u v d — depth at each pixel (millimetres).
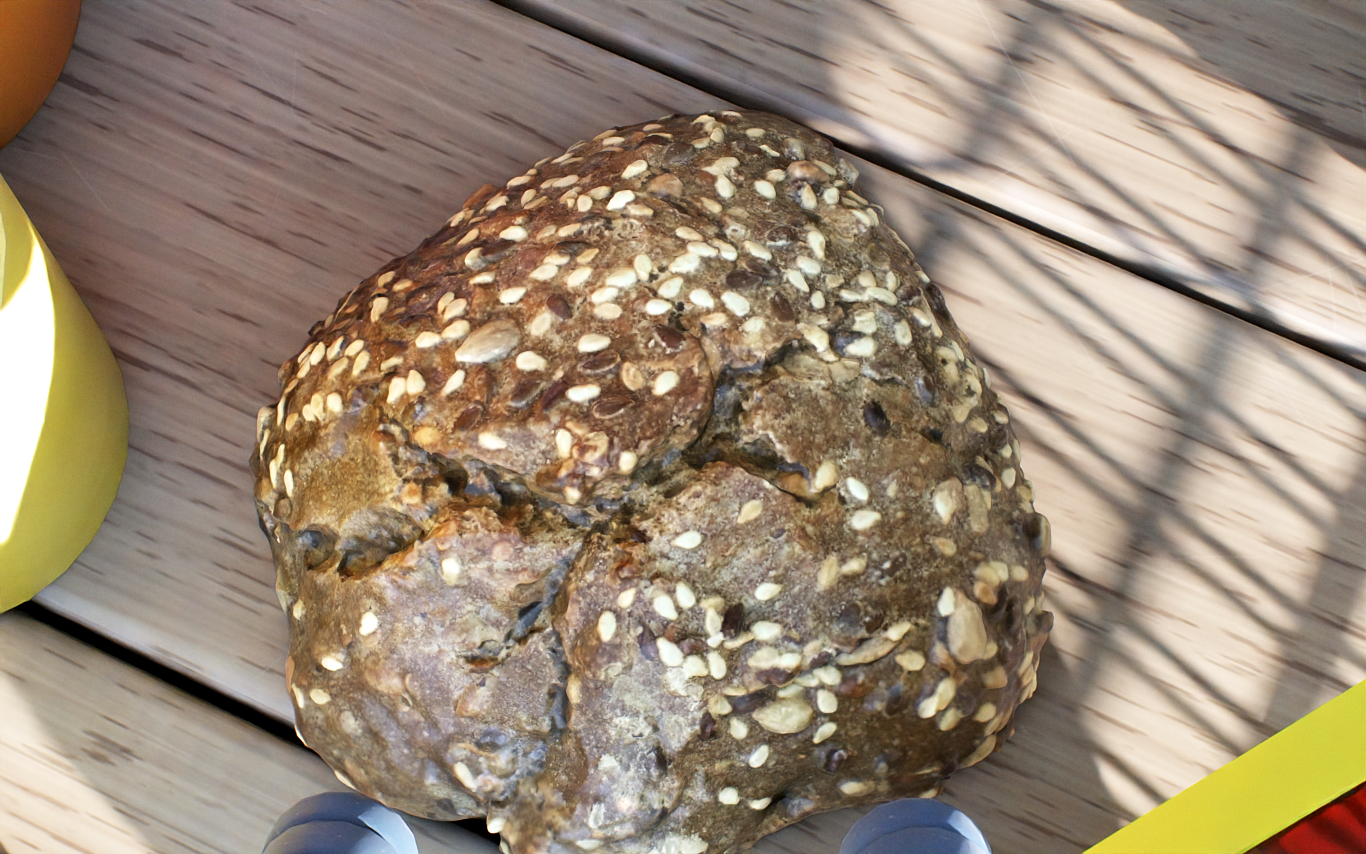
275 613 305
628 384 269
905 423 279
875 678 276
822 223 288
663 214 282
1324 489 307
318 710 288
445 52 329
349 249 320
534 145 325
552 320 275
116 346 317
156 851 296
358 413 280
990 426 289
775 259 281
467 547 269
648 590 266
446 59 329
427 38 330
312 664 287
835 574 273
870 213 297
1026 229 321
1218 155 322
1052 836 294
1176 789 295
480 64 329
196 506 310
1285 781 206
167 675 422
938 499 278
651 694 271
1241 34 328
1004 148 323
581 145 303
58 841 296
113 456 304
